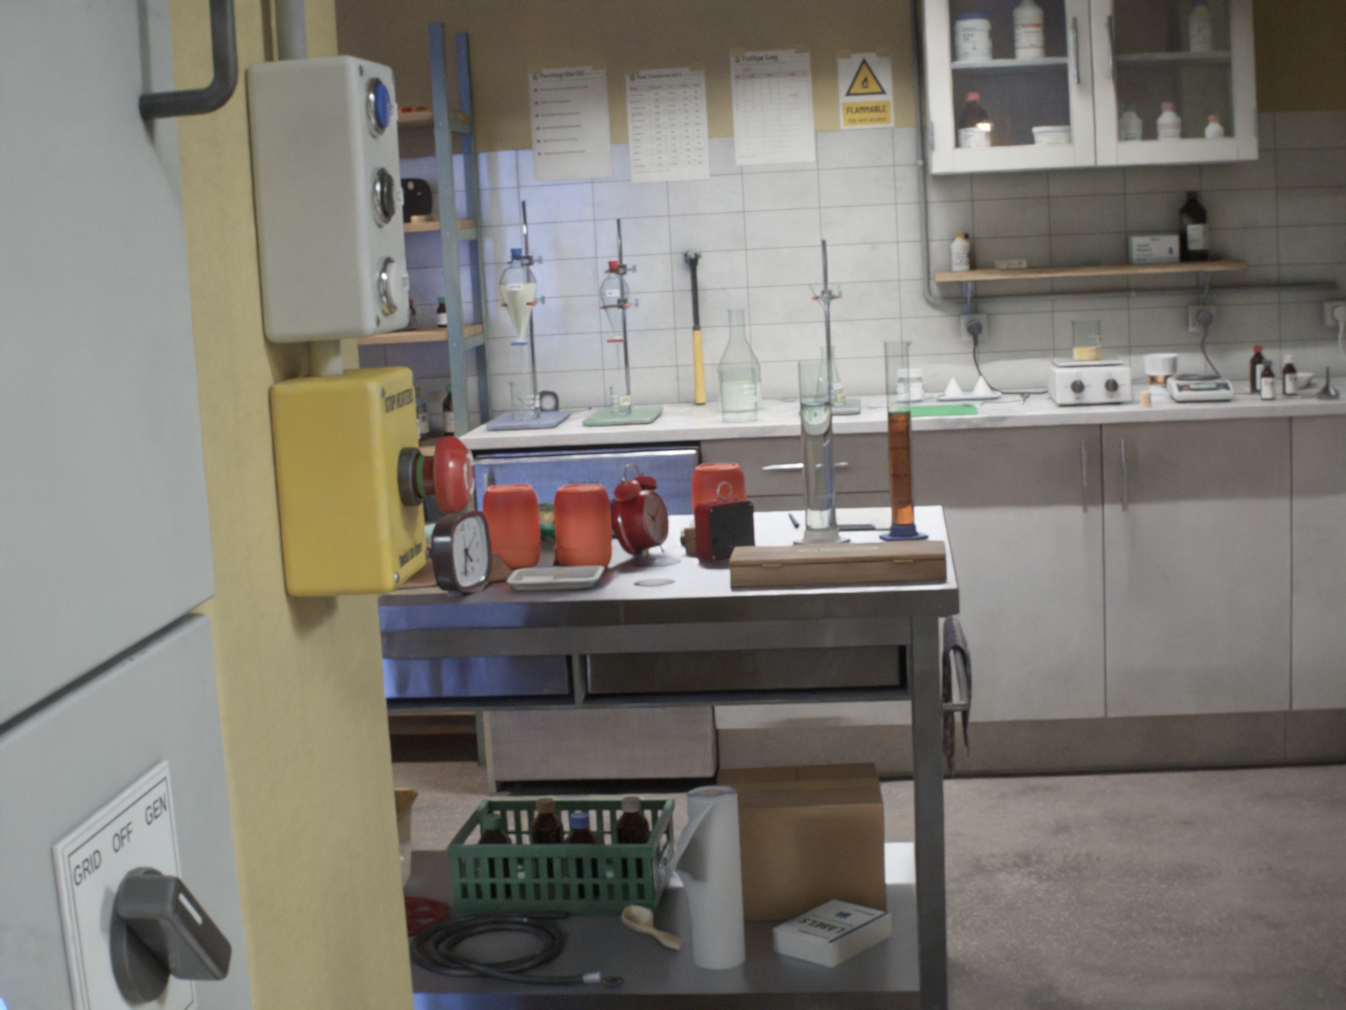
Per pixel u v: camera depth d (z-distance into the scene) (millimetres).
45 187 610
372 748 1107
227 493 880
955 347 4962
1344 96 4740
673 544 3186
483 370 5114
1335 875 3755
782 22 4882
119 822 643
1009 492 4447
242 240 912
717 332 5030
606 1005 2888
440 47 4676
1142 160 4510
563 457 4521
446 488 958
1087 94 4501
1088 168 4849
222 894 749
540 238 5045
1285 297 4839
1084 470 4374
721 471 3105
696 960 2981
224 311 884
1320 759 4520
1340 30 4714
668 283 5024
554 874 3216
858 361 4998
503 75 4989
